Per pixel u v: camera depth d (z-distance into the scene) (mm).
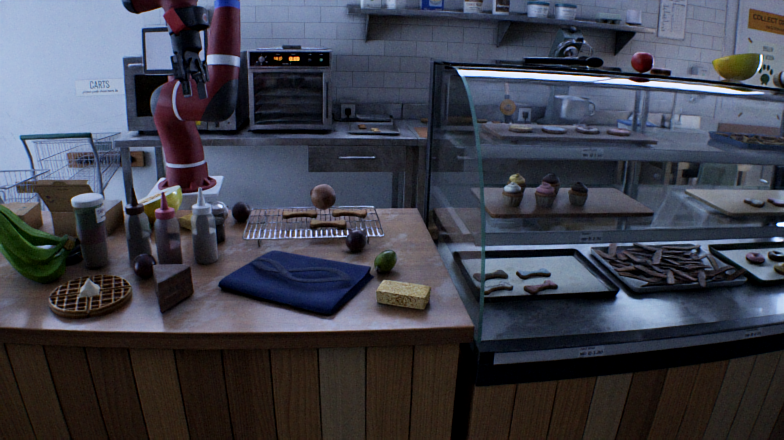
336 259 1324
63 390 1009
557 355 1106
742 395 1246
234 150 3480
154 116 1742
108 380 1012
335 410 1092
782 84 1495
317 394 1074
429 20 3354
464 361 1206
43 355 978
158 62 1751
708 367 1189
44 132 3275
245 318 1033
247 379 1044
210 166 3494
